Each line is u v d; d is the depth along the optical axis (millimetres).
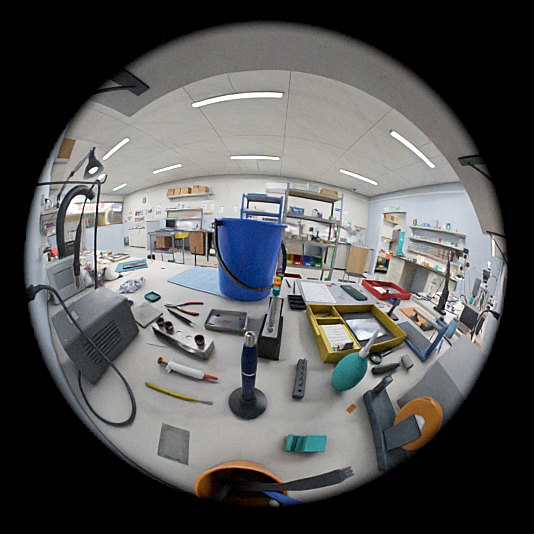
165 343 225
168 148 1785
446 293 278
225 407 131
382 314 352
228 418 112
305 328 349
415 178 1345
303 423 108
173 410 95
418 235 1811
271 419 118
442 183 773
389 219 3623
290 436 79
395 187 2218
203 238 3909
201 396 140
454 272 792
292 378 199
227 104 945
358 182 2941
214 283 564
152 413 71
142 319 258
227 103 924
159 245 4035
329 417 110
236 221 380
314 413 123
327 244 1997
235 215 4291
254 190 4041
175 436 53
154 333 240
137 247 4468
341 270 3974
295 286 629
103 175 1474
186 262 3264
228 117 1237
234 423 105
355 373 135
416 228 1857
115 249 2531
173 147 1808
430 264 1414
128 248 4156
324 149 1912
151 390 110
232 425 101
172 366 167
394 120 499
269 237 413
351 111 753
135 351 168
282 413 129
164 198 4211
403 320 335
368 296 547
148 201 4253
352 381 134
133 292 369
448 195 715
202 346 225
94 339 82
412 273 1924
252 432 94
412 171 1221
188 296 439
